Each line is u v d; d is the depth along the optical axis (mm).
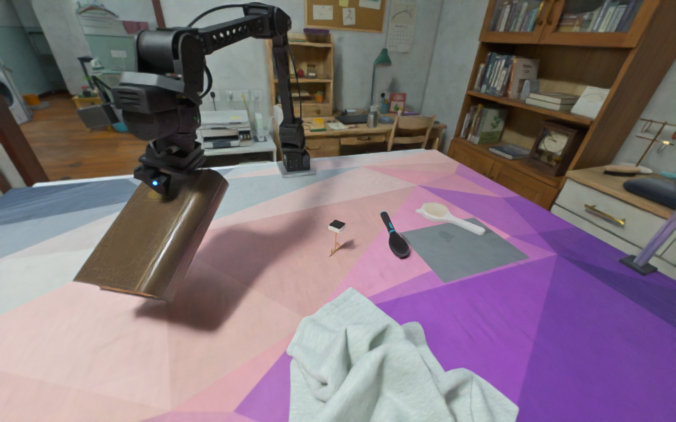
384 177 1151
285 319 550
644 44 1097
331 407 357
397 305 595
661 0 1014
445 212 916
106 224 779
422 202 987
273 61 2017
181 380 445
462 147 1999
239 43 2051
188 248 456
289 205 920
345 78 2456
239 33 582
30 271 619
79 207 843
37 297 562
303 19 2116
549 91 1700
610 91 1195
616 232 1143
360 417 377
